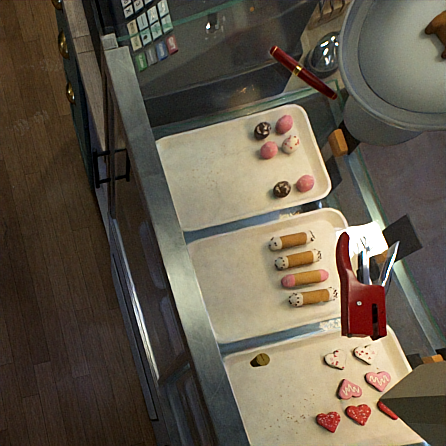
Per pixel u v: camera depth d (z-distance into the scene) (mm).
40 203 2052
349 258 632
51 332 1907
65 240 2008
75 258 1987
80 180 2078
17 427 1813
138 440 1796
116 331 1906
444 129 568
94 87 1105
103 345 1891
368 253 638
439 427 549
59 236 2013
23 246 2003
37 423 1816
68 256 1990
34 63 2223
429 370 579
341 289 635
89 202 2052
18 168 2095
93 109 1091
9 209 2046
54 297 1945
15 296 1947
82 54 1126
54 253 1994
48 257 1989
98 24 1008
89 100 1097
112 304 1935
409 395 550
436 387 525
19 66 2220
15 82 2200
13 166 2097
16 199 2058
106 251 1994
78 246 2001
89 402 1834
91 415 1821
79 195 2060
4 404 1836
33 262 1984
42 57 2230
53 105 2172
